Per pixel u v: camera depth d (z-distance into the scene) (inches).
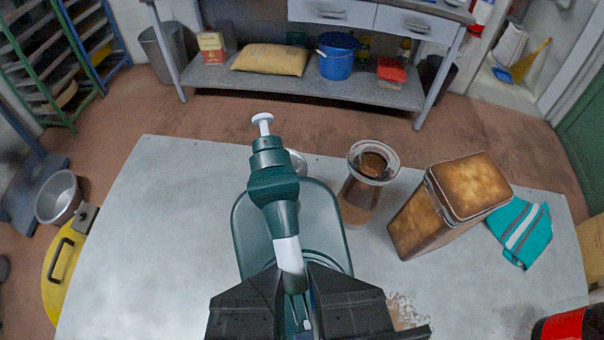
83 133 63.43
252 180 5.83
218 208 16.77
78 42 54.89
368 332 2.94
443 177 10.21
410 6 37.58
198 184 17.80
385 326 3.00
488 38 57.03
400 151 60.53
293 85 61.74
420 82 65.01
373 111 68.45
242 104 69.06
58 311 17.30
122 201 16.73
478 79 83.17
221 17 67.67
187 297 13.31
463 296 13.35
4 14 34.57
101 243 14.72
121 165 56.64
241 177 18.22
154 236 15.37
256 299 3.41
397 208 17.00
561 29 58.80
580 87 54.19
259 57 61.24
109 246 14.66
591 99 49.48
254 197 5.69
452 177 10.22
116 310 12.28
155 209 16.51
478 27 50.32
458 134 64.86
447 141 63.10
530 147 63.74
